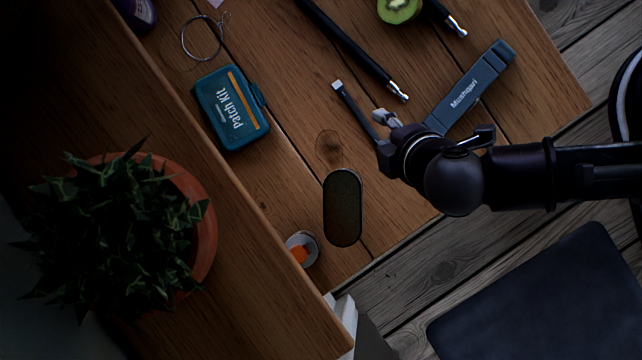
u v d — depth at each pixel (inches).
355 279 90.80
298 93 54.45
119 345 33.70
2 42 29.46
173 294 28.38
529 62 54.07
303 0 52.97
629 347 90.67
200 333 33.35
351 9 53.63
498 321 90.24
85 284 25.92
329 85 54.37
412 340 90.93
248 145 54.98
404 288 90.06
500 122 54.67
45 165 32.36
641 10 85.51
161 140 32.19
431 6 53.02
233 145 53.83
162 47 54.06
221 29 53.77
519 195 44.68
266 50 54.05
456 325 90.31
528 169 44.30
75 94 31.94
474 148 48.59
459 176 44.33
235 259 32.89
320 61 54.14
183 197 28.50
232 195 32.50
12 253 30.94
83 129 32.15
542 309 90.10
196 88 53.29
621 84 79.70
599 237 88.79
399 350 91.11
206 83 53.24
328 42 53.95
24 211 34.41
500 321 90.23
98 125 32.12
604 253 89.02
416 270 89.75
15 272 30.41
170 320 33.28
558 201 44.79
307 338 33.36
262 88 54.42
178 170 29.10
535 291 89.74
